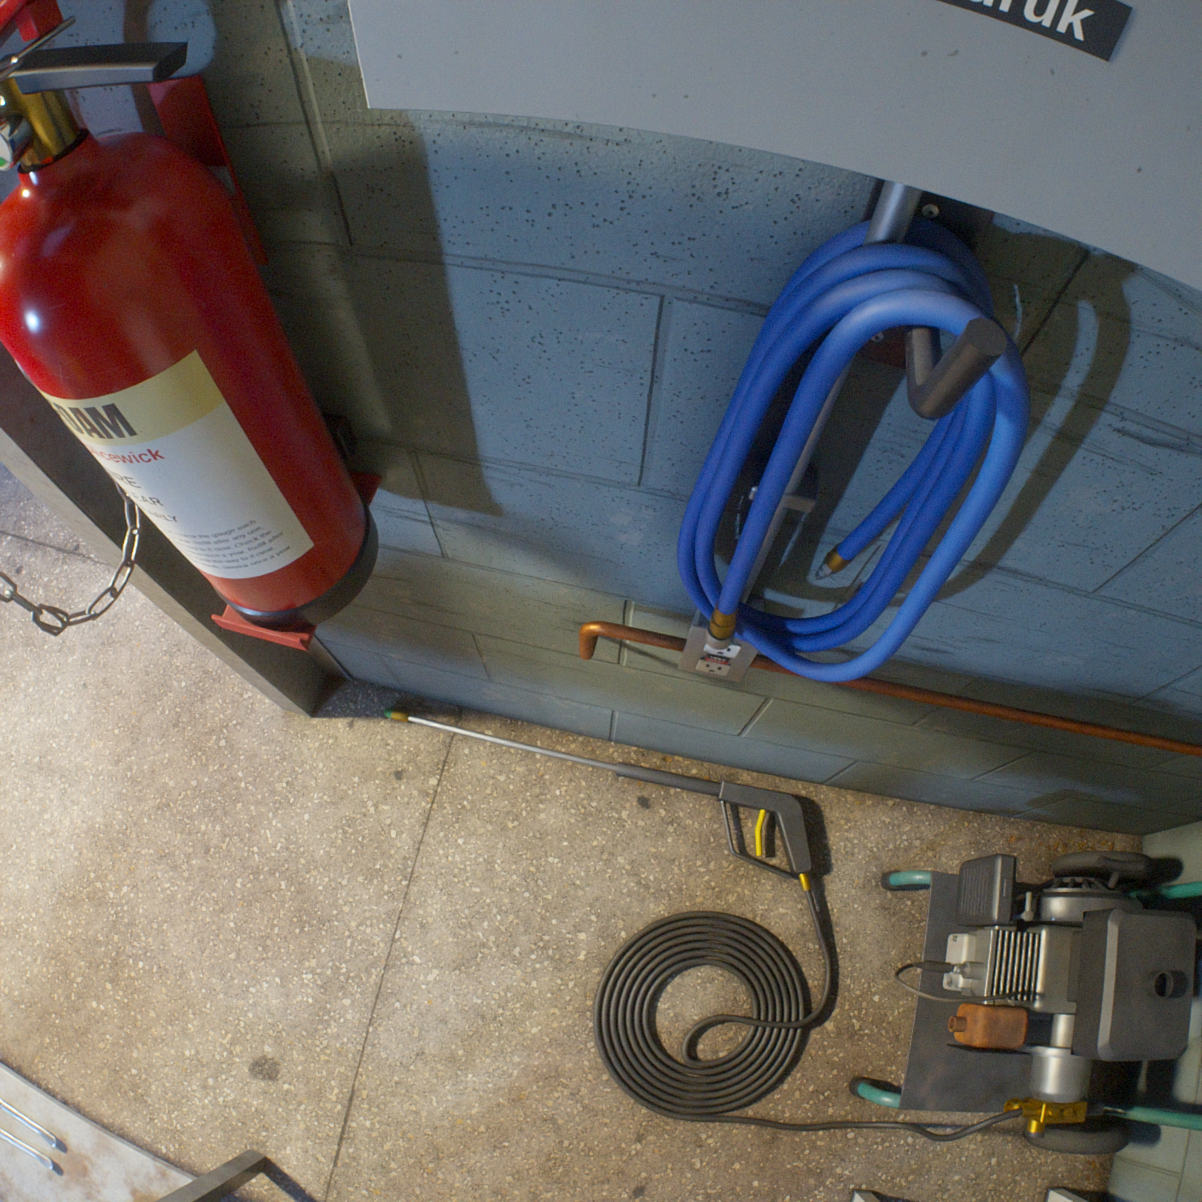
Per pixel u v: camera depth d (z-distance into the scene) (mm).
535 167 324
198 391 327
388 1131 960
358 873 1159
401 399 522
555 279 390
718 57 164
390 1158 938
